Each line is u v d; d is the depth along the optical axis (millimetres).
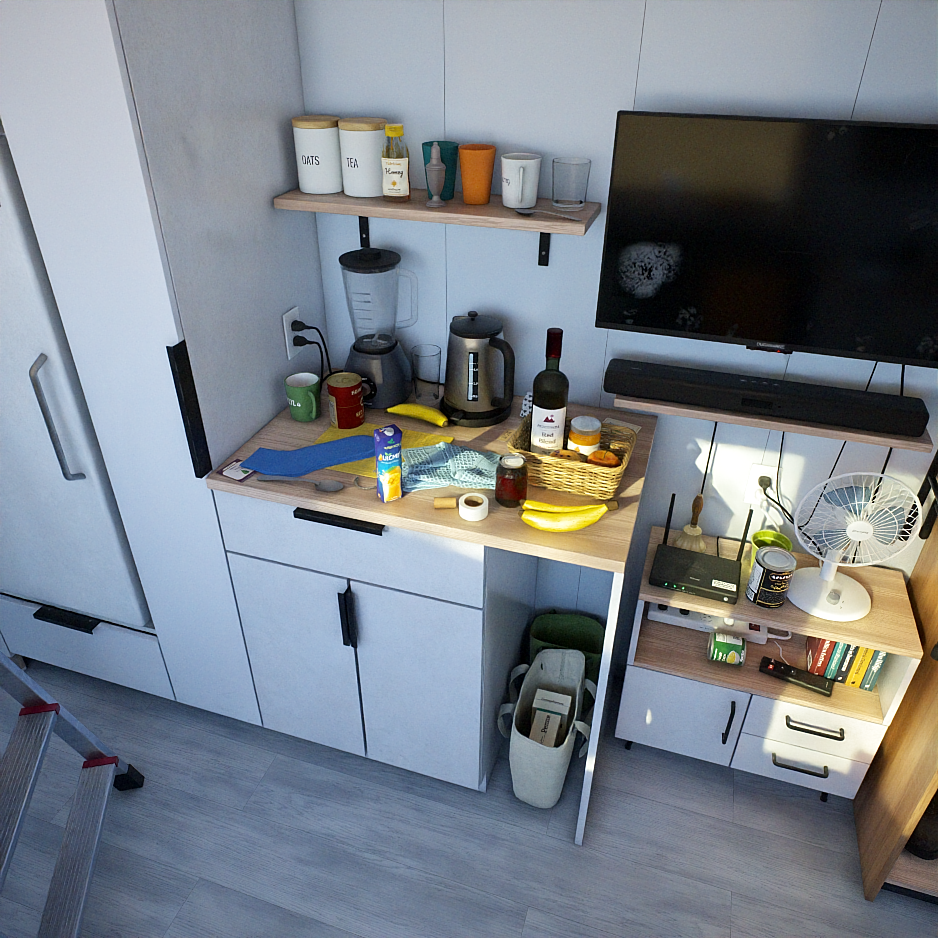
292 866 1805
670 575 1733
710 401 1591
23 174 1335
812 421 1546
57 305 1471
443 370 1944
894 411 1485
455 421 1767
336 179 1653
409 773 2023
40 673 2316
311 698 1886
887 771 1746
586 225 1459
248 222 1568
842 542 1671
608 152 1550
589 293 1717
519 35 1490
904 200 1300
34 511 1832
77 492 1741
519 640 2084
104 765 1870
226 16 1391
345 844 1853
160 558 1785
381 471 1458
